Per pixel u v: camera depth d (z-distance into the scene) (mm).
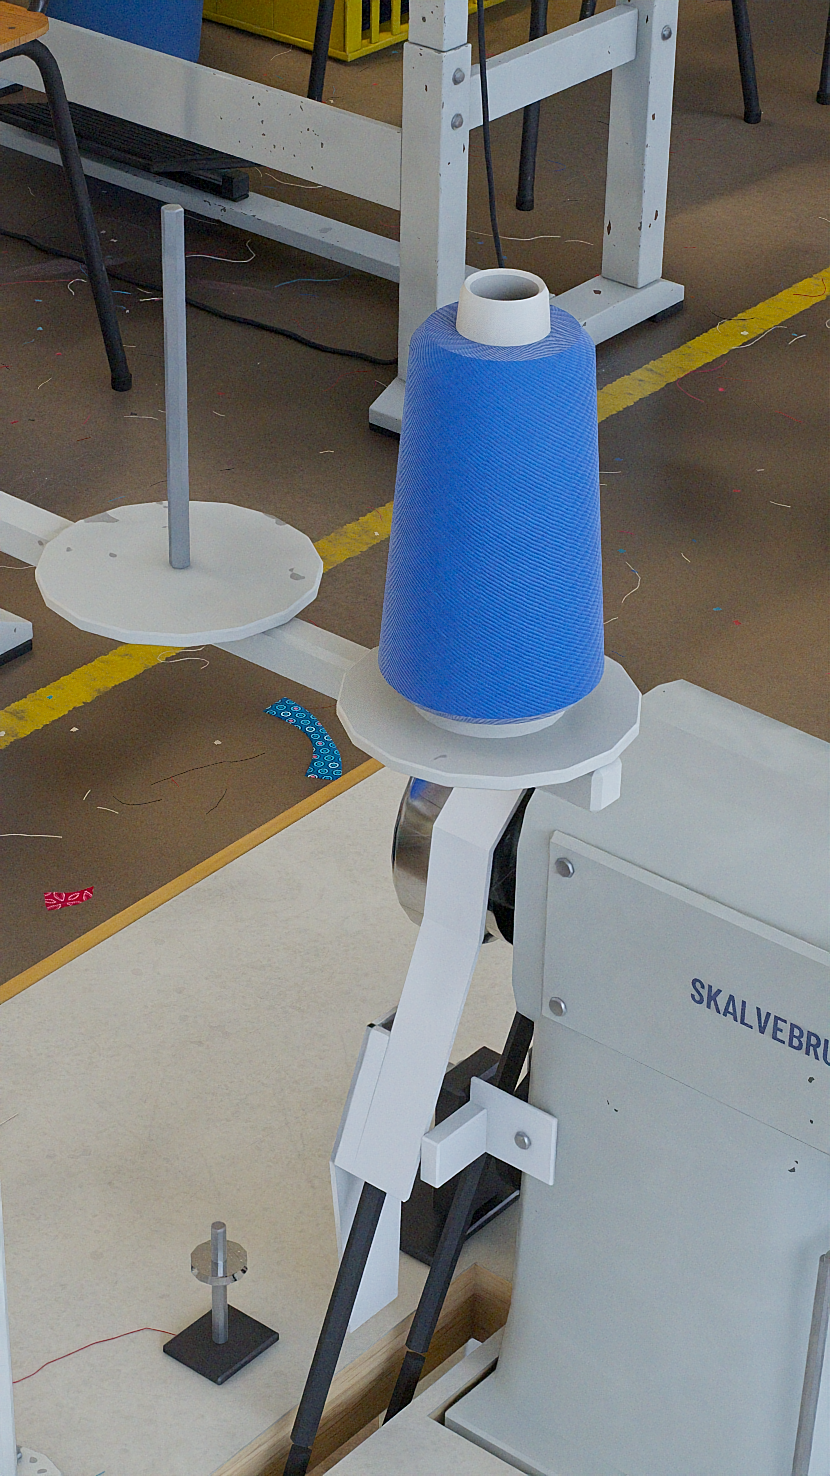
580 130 4457
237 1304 1277
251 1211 1326
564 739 835
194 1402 1230
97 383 3741
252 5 4726
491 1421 1224
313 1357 1209
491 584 805
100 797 2988
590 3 4715
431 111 3456
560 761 826
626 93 3765
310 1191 1337
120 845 2921
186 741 3075
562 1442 1215
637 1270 1167
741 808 1098
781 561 3404
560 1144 1169
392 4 4689
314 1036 1428
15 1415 1222
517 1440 1216
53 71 3476
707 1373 1163
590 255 4087
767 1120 1097
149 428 3644
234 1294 1282
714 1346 1156
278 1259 1301
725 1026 1093
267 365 3792
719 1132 1117
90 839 2928
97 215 4168
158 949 1482
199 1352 1248
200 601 894
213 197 4090
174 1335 1261
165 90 3701
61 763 3037
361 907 1514
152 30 4537
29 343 3831
